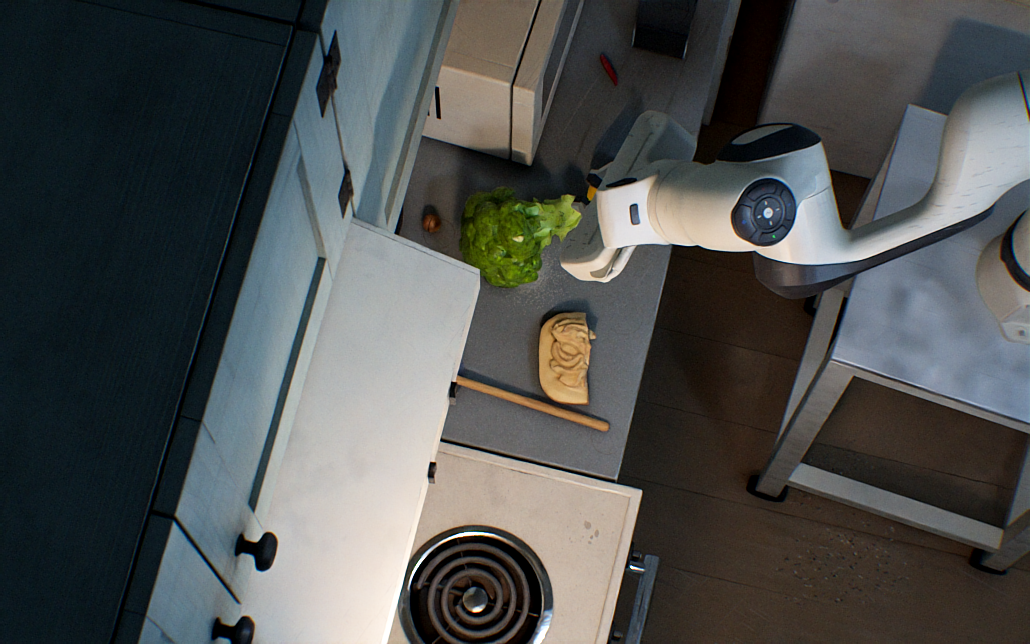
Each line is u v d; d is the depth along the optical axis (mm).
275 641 1840
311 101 1577
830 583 3599
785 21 3438
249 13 1546
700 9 2905
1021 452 3668
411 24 2056
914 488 3648
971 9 3051
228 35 1537
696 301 3743
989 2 3015
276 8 1544
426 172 2832
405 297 1950
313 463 1882
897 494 3432
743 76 3868
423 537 2693
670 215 2123
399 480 1921
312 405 1889
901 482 3651
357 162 1874
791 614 3583
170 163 1508
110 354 1466
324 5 1547
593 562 2686
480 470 2719
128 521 1432
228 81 1526
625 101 2864
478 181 2829
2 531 1429
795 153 2105
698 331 3727
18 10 1542
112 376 1462
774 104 3557
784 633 3573
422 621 2679
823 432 3676
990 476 3655
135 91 1524
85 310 1475
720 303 3742
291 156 1552
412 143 2220
